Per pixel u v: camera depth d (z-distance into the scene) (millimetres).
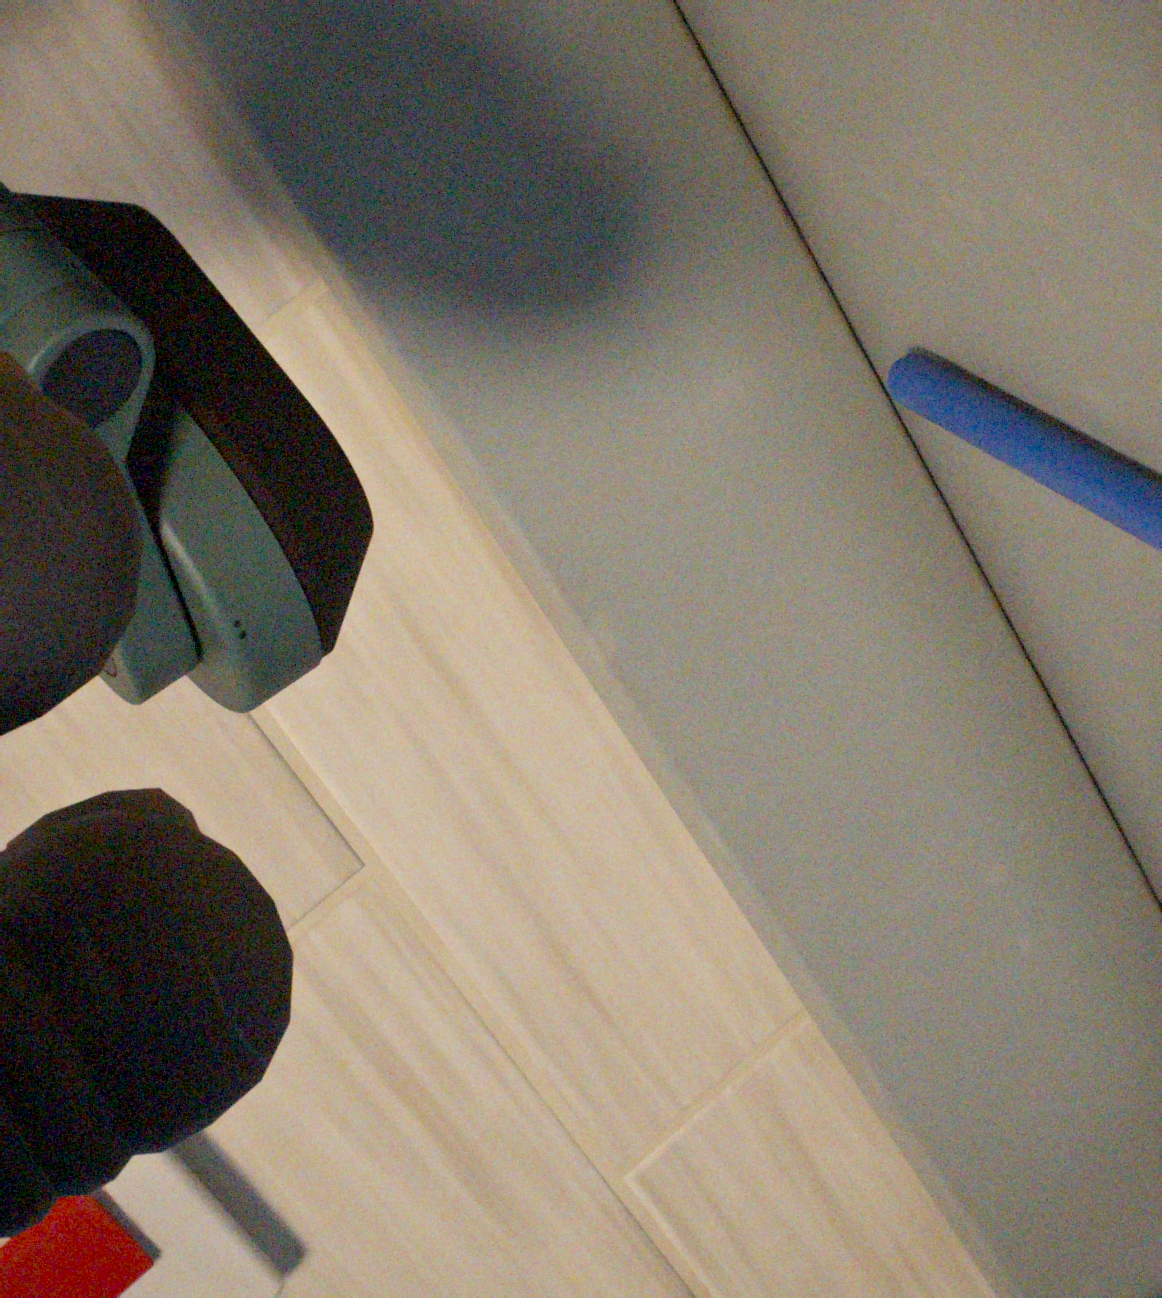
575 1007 665
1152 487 520
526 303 568
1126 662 609
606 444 588
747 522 610
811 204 575
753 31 538
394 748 618
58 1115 116
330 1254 661
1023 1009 698
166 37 530
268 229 561
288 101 530
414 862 631
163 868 118
